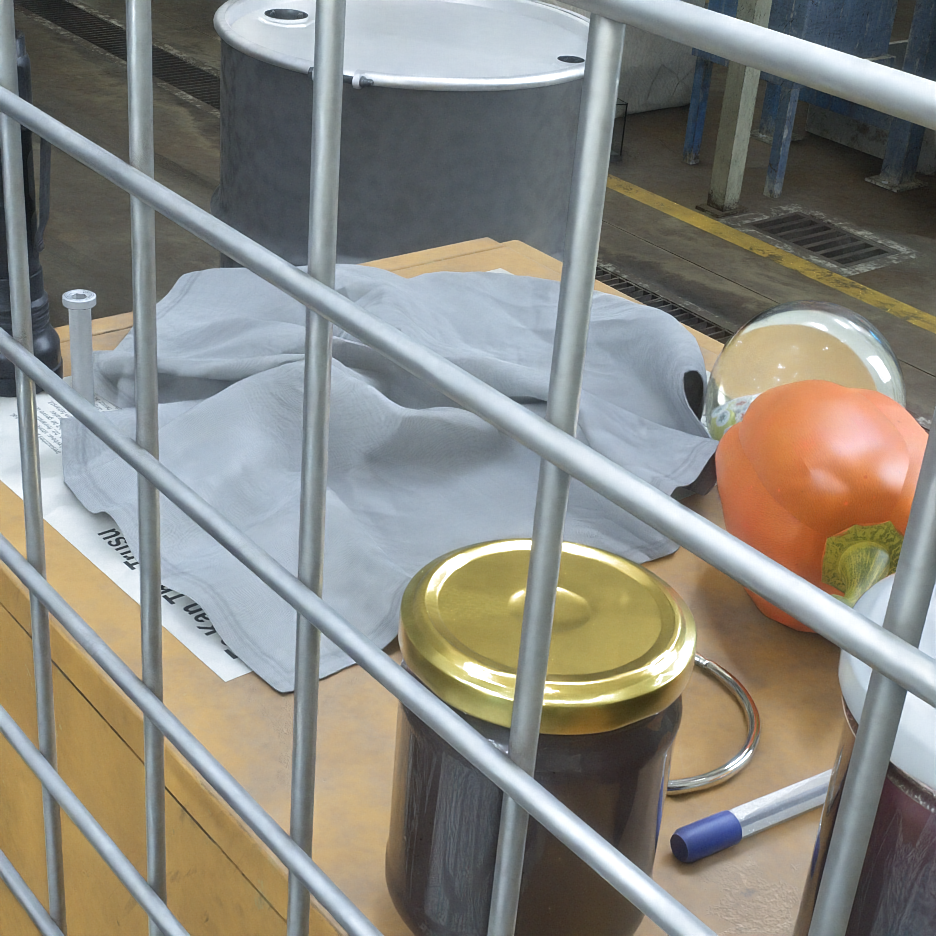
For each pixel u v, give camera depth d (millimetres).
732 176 3588
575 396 185
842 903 170
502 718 345
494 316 735
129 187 247
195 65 4383
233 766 452
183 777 453
